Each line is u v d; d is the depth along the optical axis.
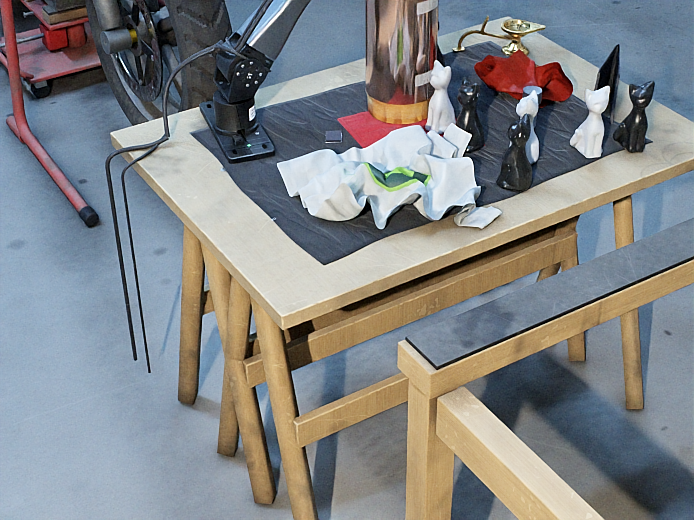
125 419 2.238
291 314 1.582
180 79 2.748
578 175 1.843
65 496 2.086
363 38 3.507
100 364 2.363
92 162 2.969
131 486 2.103
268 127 1.967
